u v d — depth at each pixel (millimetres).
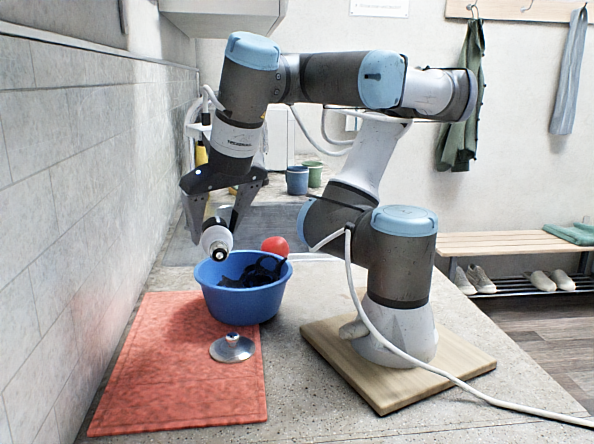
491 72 2404
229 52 495
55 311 448
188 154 1117
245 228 1429
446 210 2620
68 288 483
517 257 2790
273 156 1879
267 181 1688
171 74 1288
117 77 703
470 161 2546
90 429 503
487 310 2638
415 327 600
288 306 791
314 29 2212
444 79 602
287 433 507
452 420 532
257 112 530
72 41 505
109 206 643
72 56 512
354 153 692
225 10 1152
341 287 868
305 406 550
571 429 521
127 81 767
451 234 2580
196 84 2062
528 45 2387
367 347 616
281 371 615
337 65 500
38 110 421
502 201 2654
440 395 574
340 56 505
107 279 624
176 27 1475
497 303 2725
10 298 361
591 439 507
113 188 665
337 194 667
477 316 770
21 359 377
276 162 1889
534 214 2712
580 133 2588
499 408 553
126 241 733
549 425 527
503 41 2361
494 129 2507
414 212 600
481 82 2252
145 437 498
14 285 368
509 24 2338
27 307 390
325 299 819
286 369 619
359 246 615
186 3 1134
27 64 401
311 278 904
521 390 586
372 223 602
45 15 458
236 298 680
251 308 694
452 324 743
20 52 388
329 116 2355
